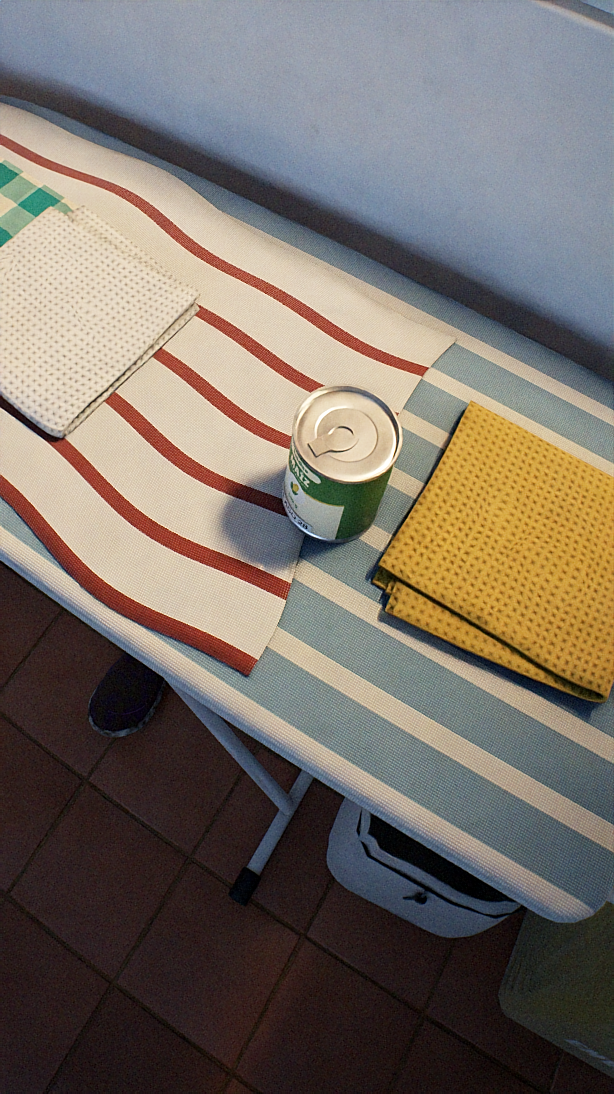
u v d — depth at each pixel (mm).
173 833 1162
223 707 450
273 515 523
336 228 758
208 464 544
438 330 629
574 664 455
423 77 607
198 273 649
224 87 724
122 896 1102
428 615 477
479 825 411
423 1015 1022
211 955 1059
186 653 465
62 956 1045
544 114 570
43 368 569
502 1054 991
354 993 1036
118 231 660
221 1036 996
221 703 450
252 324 620
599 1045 818
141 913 1089
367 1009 1024
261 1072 971
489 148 614
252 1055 983
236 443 555
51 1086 947
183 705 1287
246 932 1081
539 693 458
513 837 407
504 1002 997
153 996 1022
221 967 1050
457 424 576
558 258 641
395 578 495
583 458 563
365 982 1045
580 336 676
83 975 1032
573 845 405
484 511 520
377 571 504
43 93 867
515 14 534
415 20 580
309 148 715
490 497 527
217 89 730
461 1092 962
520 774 428
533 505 524
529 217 633
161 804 1188
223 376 589
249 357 601
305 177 740
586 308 654
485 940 1083
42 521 510
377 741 438
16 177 709
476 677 463
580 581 491
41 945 1052
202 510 523
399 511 531
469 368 607
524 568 496
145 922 1082
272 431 563
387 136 661
